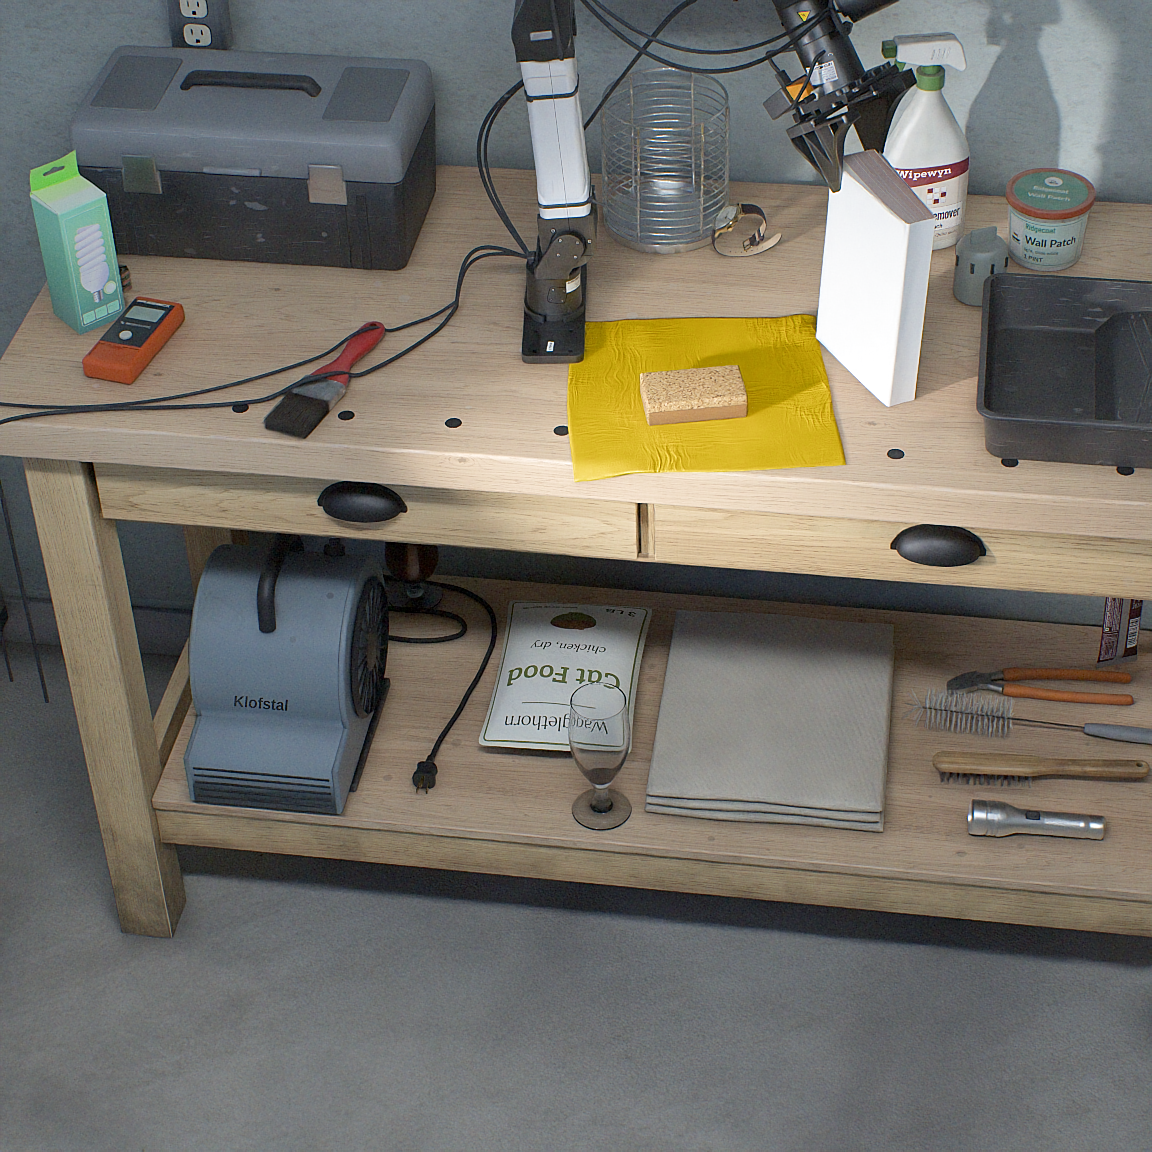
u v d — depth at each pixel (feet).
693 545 9.161
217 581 10.317
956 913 10.214
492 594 11.478
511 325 9.449
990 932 10.870
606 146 9.665
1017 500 8.574
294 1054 10.461
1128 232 9.825
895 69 8.658
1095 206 9.981
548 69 8.715
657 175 10.316
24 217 10.953
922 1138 10.032
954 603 11.498
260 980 10.782
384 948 10.903
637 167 9.592
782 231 9.906
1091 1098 10.161
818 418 8.923
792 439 8.834
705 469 8.711
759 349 9.270
